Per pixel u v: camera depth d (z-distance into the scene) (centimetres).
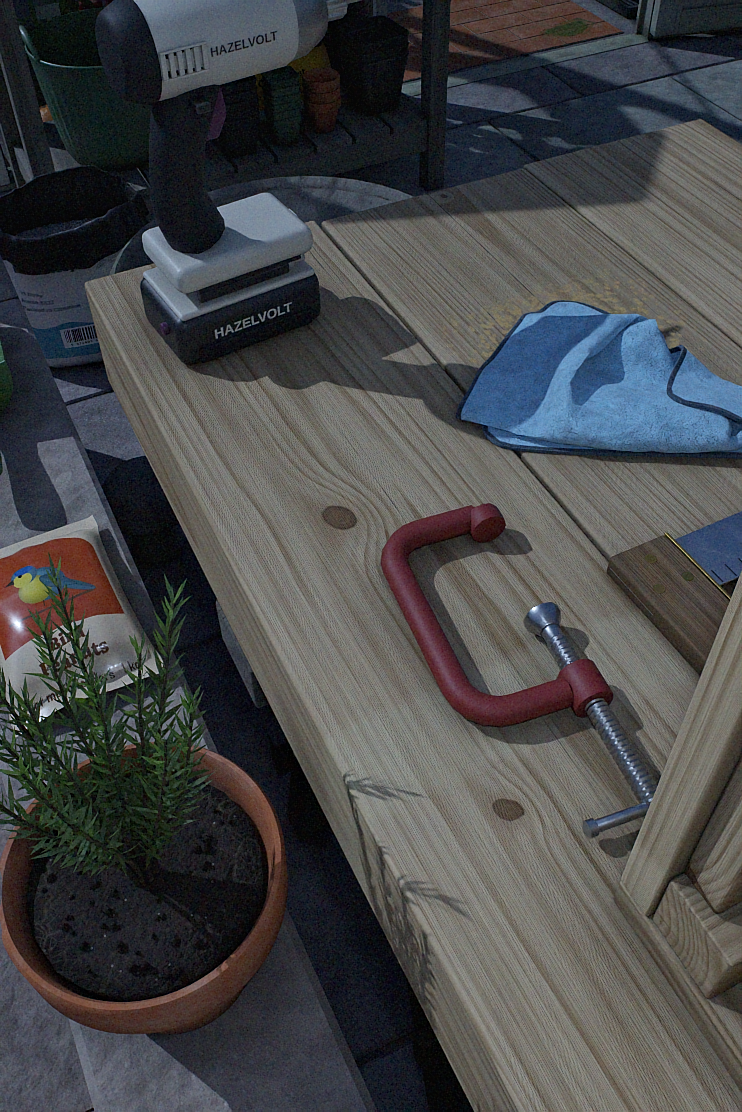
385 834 48.7
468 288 78.7
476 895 46.5
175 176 64.7
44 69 206.2
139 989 51.9
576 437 65.0
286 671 55.4
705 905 39.9
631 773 48.9
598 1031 42.5
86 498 92.9
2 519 91.3
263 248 69.7
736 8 302.4
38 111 197.0
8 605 79.2
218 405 70.0
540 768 50.8
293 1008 62.6
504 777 50.5
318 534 61.8
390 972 124.8
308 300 74.2
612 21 317.9
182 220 66.8
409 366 72.4
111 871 56.0
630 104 279.2
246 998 63.1
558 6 325.7
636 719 52.6
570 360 67.1
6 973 135.8
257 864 56.4
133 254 124.7
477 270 80.3
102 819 50.4
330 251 82.6
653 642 55.8
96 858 50.3
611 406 65.5
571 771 50.7
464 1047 46.2
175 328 70.4
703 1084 41.0
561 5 326.2
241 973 52.4
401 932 50.6
